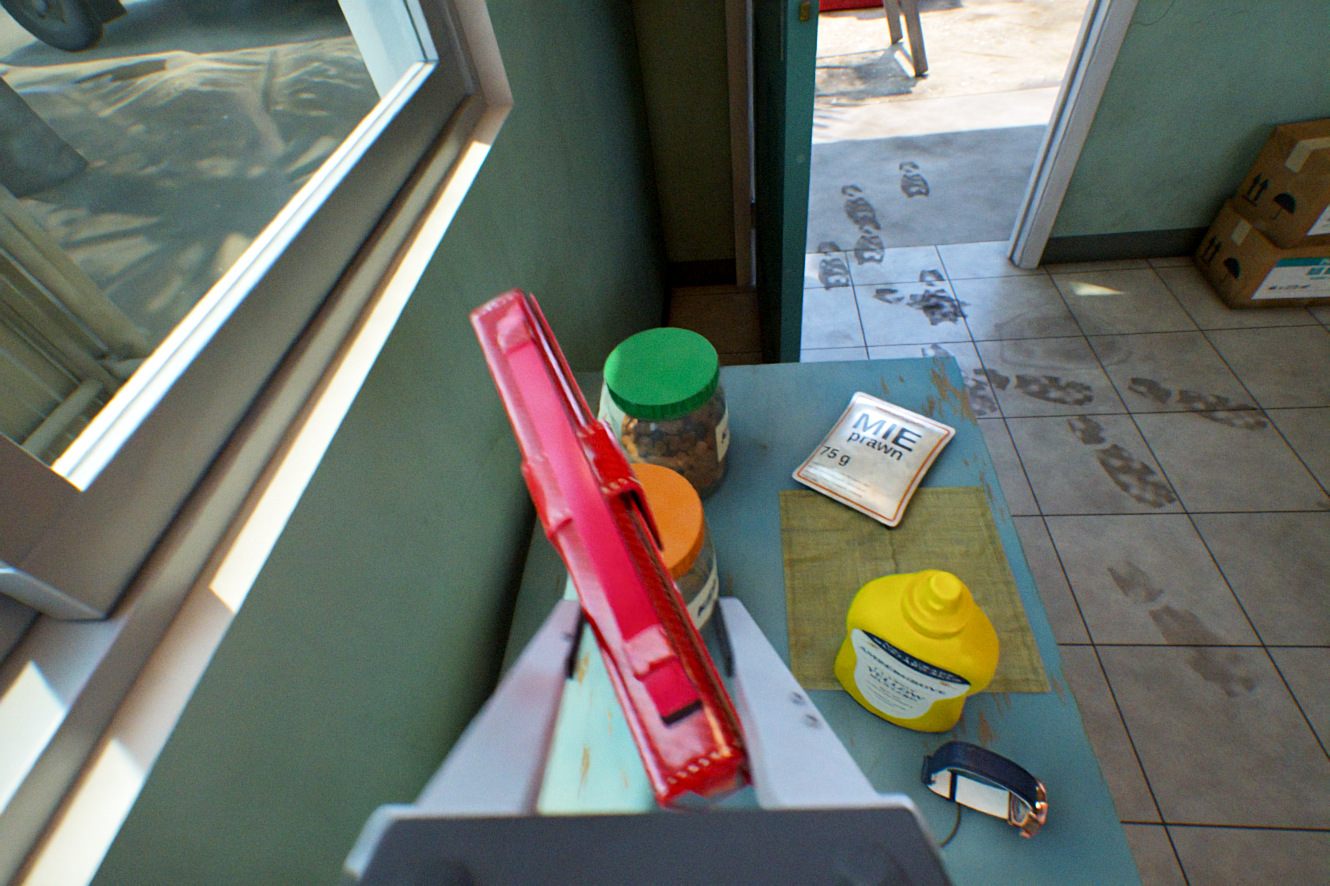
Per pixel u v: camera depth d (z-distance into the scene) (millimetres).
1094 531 1361
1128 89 1590
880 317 1906
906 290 1977
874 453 637
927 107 2812
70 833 242
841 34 3543
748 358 1851
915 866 69
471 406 563
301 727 341
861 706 503
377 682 411
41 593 258
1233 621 1205
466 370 555
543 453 194
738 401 742
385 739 417
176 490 313
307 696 346
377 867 69
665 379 561
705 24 1532
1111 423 1546
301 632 343
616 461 187
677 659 152
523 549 680
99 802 249
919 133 2657
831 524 616
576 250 935
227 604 303
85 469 277
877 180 2441
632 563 164
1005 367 1711
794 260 1071
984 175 2377
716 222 1934
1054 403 1608
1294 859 963
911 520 609
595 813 77
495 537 607
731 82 1614
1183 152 1699
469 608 546
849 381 743
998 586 555
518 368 209
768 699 128
